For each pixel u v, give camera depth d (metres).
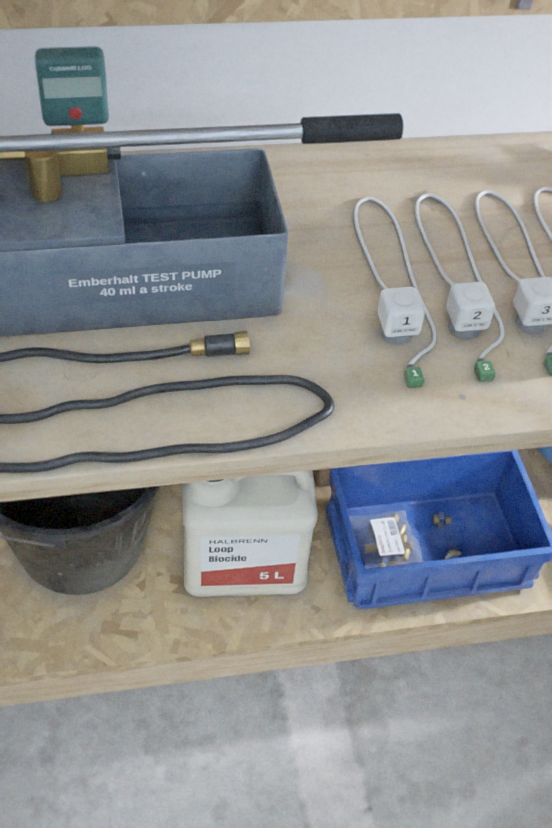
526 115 1.524
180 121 1.428
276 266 1.177
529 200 1.431
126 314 1.194
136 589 1.591
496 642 1.859
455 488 1.724
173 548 1.646
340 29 1.363
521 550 1.543
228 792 1.647
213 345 1.172
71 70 1.079
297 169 1.444
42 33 1.295
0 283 1.125
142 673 1.539
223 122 1.442
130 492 1.644
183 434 1.109
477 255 1.343
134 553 1.564
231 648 1.535
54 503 1.679
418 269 1.317
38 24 1.265
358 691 1.777
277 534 1.464
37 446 1.085
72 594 1.572
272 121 1.455
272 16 1.311
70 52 1.080
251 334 1.218
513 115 1.520
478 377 1.191
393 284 1.294
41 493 1.141
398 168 1.461
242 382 1.156
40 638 1.525
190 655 1.523
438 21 1.379
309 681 1.784
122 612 1.563
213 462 1.087
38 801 1.618
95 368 1.165
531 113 1.523
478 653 1.841
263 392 1.157
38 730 1.694
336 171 1.447
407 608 1.600
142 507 1.412
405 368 1.197
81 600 1.572
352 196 1.411
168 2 1.273
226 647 1.535
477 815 1.648
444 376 1.193
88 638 1.530
